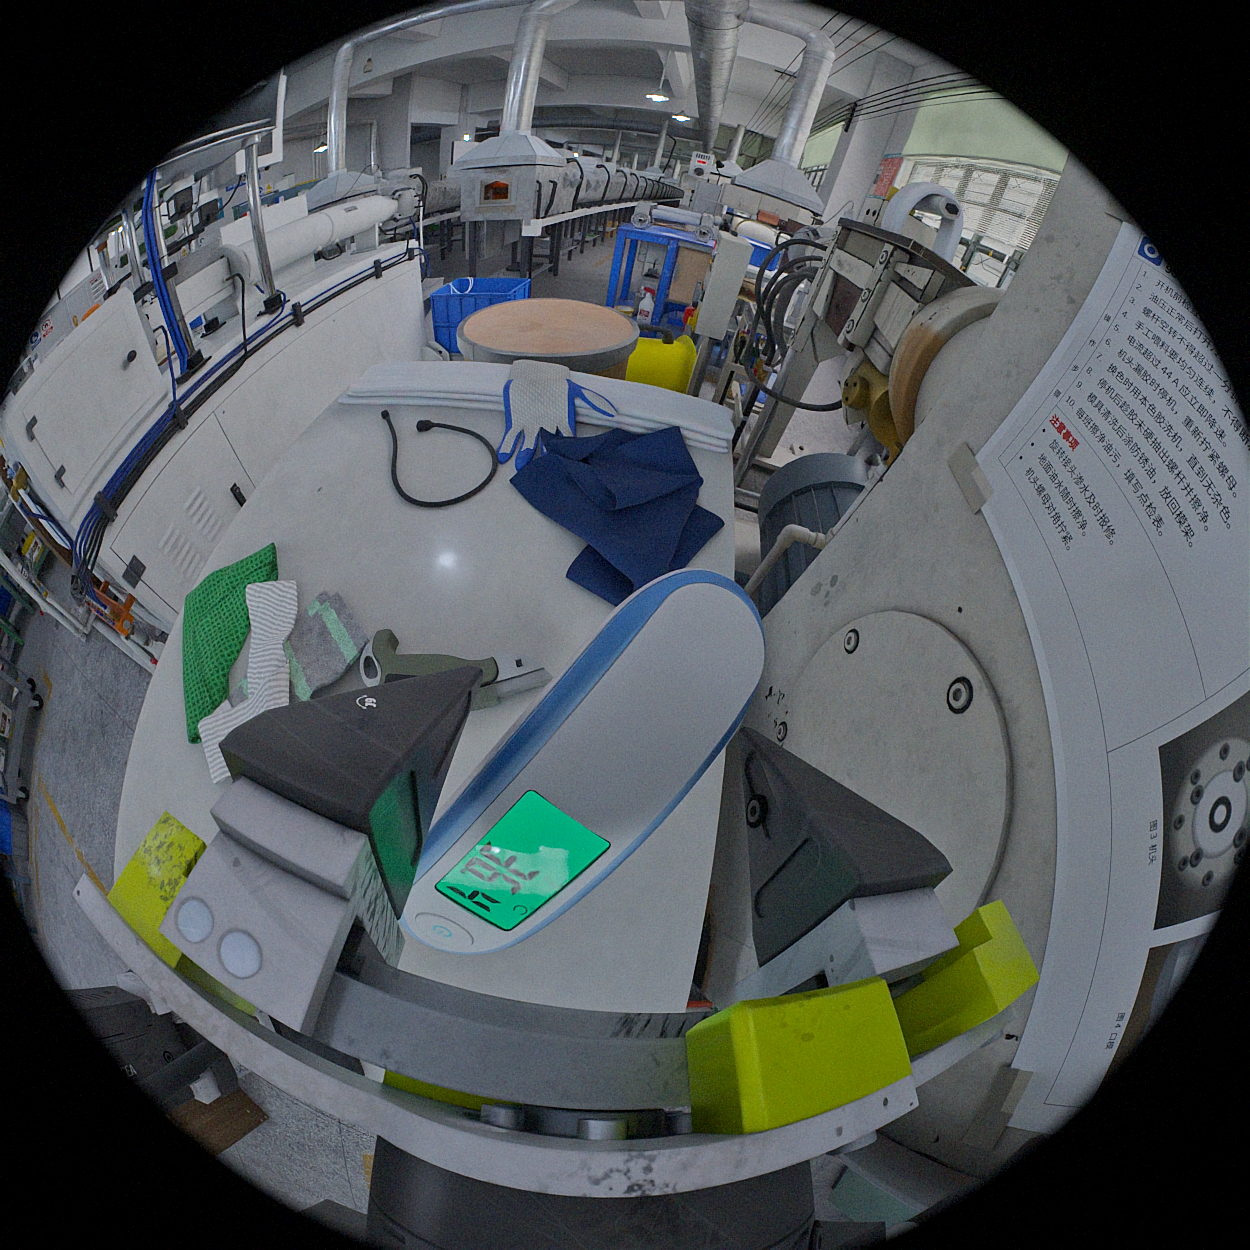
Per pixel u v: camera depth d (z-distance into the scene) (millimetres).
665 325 2330
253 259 422
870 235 346
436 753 69
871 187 1720
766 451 1409
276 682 253
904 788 167
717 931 328
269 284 499
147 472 406
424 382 453
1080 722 76
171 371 348
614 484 415
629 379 1355
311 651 298
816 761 260
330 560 351
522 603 362
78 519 229
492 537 390
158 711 235
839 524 586
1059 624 94
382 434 445
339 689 298
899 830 61
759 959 60
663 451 465
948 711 150
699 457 494
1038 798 88
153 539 484
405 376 459
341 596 336
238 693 265
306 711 51
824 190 2148
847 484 831
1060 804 76
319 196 1010
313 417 966
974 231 858
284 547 349
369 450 429
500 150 1089
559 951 238
